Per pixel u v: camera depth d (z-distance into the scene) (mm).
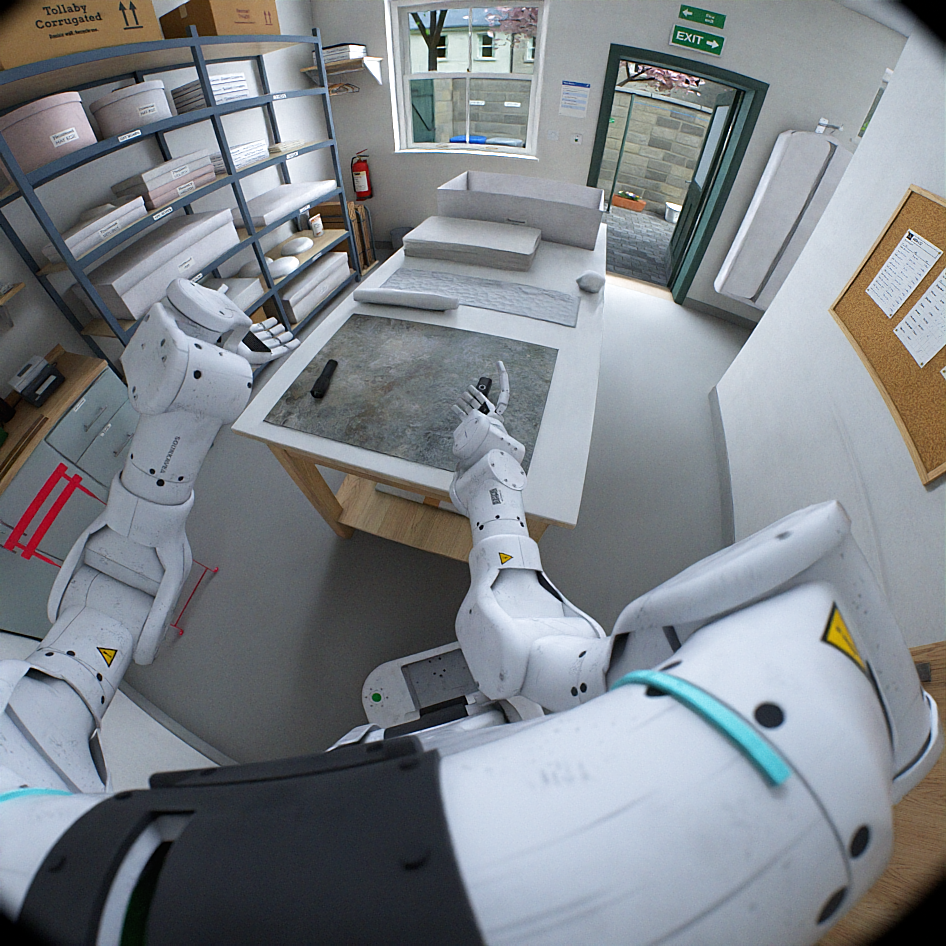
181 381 240
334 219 2575
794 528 109
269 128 1785
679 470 1858
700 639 102
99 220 889
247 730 1137
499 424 651
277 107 1725
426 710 738
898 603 539
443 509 1496
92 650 205
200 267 1455
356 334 1092
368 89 1944
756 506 1407
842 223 876
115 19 412
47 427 941
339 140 2393
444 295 1125
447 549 1405
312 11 1347
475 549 457
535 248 1346
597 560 1590
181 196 1181
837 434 951
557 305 1188
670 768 52
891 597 569
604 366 2319
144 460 261
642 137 3674
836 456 941
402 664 1024
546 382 966
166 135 1185
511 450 593
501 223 1456
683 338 2559
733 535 1525
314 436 870
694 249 2440
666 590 155
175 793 64
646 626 165
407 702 956
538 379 972
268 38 968
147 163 1189
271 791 67
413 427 879
